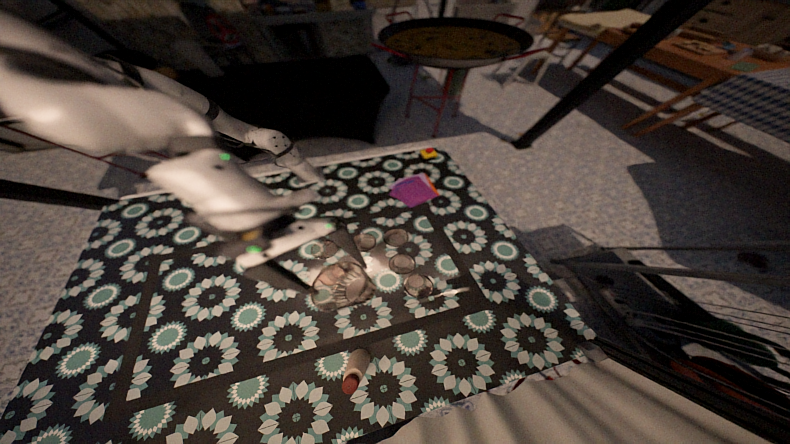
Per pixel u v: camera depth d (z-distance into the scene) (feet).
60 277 4.101
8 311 3.753
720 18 7.745
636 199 5.219
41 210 5.015
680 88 7.205
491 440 1.220
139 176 5.635
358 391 1.517
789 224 4.807
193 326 1.754
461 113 7.425
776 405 1.985
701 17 8.107
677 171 5.781
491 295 1.897
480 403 1.461
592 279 3.695
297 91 4.075
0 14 0.448
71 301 1.865
